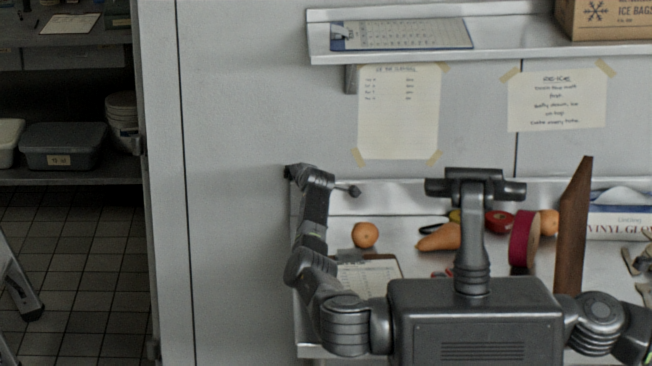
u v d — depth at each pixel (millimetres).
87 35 4636
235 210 3021
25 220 5086
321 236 2491
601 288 2491
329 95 2849
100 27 4726
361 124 2857
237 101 2902
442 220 2863
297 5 2776
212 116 2931
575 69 2703
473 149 2832
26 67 4821
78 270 4599
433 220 2868
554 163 2806
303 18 2786
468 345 1961
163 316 3192
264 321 3135
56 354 4031
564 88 2725
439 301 1992
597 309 1990
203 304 3151
